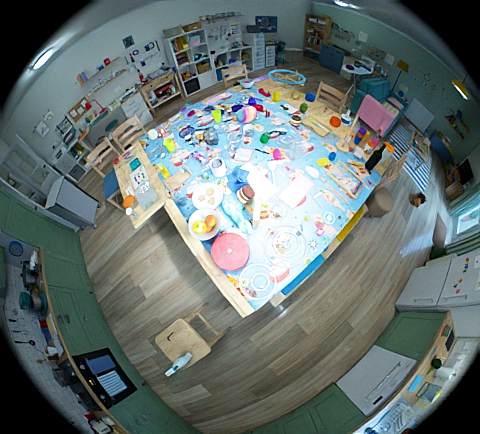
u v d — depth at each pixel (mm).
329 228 973
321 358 1256
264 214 1028
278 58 3222
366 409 428
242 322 1471
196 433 796
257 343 1384
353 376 938
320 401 892
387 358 797
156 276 1661
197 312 1231
